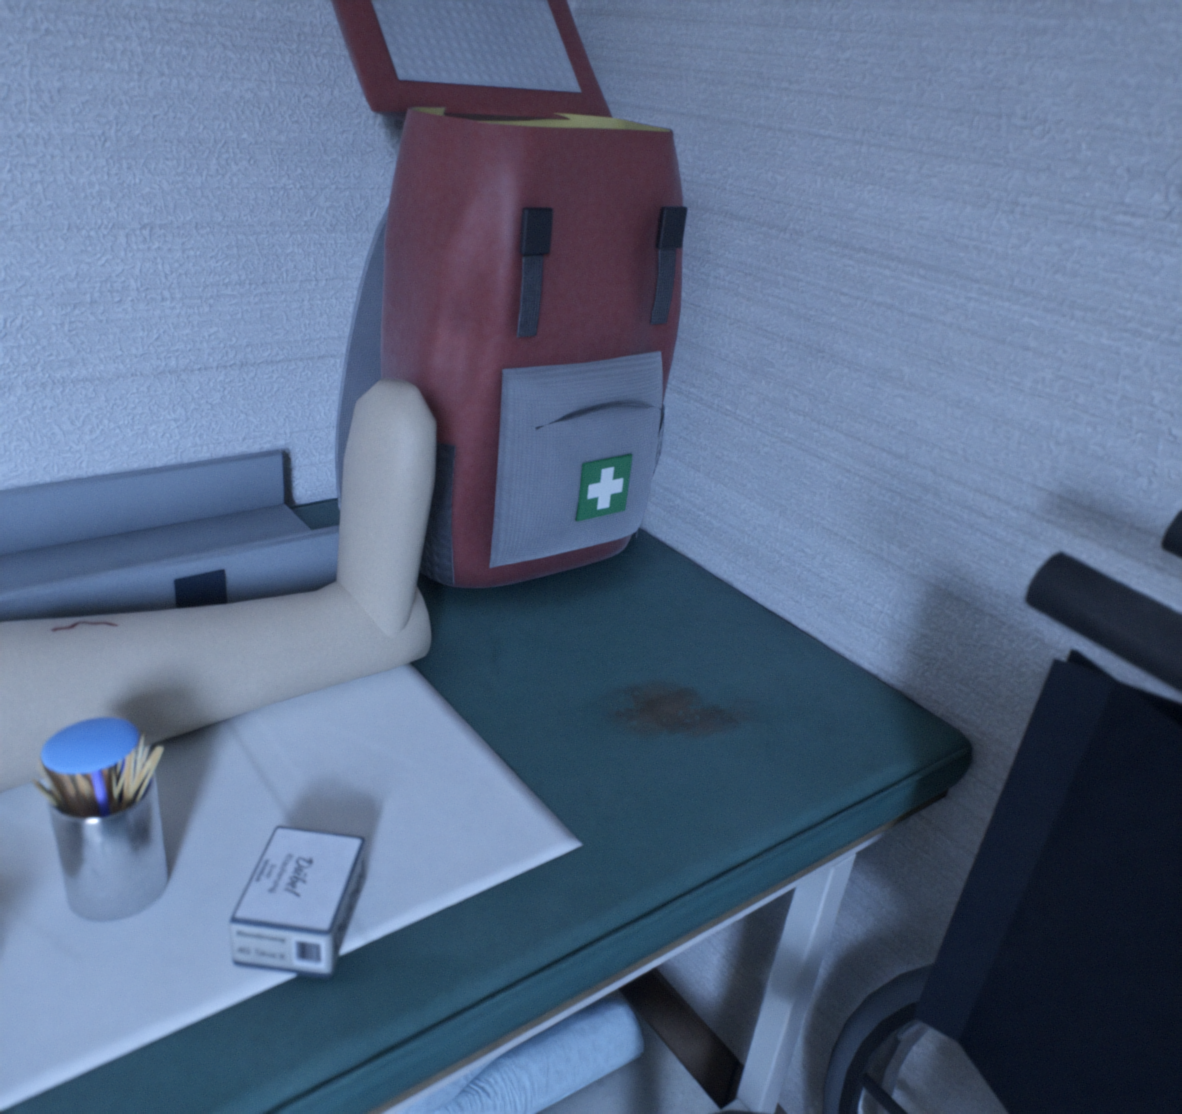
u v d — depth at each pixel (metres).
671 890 0.613
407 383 0.701
